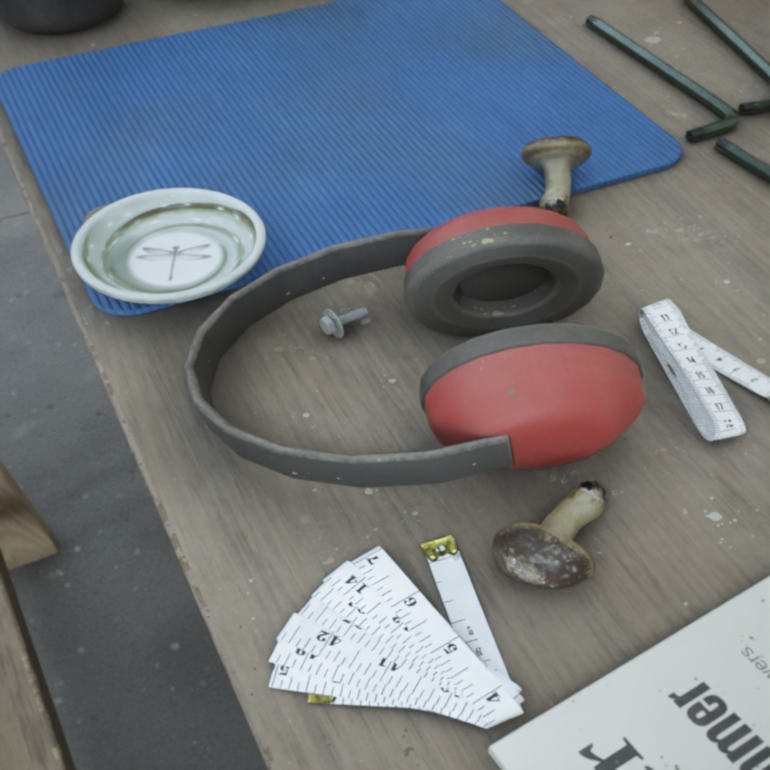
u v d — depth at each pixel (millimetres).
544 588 376
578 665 355
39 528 1146
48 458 1309
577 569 356
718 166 563
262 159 564
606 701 337
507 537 363
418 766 330
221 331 450
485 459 380
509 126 585
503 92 611
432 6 689
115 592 1169
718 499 404
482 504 403
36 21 659
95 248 489
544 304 451
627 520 397
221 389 448
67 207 535
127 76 628
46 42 668
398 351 464
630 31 672
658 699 338
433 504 404
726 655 349
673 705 336
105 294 459
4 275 1563
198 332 437
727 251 512
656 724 332
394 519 399
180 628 1136
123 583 1177
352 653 354
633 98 614
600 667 354
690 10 691
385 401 442
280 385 450
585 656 357
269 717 342
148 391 448
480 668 345
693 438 426
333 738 337
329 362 459
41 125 591
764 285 493
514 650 359
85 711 1069
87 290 489
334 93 612
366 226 522
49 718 623
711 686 341
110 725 1058
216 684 1088
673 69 621
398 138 578
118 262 489
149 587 1173
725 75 631
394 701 342
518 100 605
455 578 378
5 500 1074
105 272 481
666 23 679
